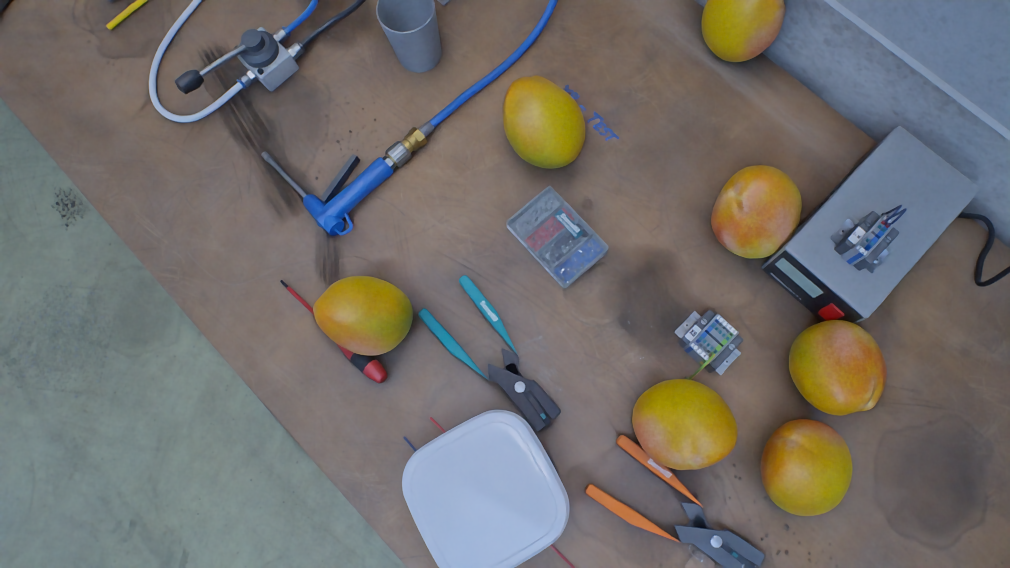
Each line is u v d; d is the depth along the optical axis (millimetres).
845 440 695
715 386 714
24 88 843
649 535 679
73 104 834
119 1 871
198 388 1647
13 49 859
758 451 695
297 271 766
